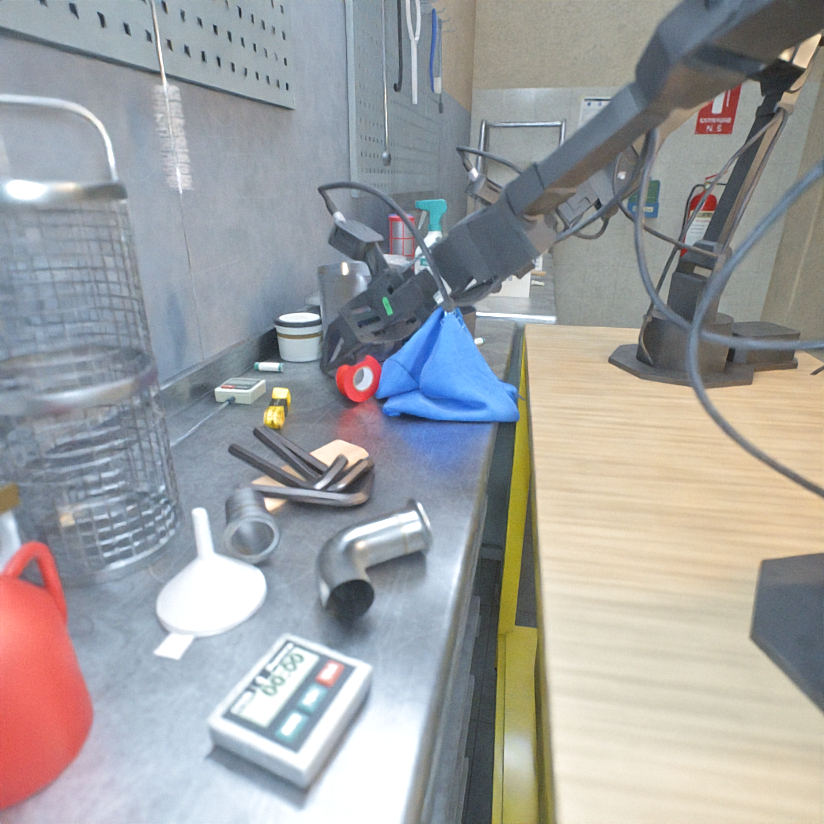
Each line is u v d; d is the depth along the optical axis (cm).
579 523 47.9
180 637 39.6
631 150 74.5
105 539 50.0
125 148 64.6
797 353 96.1
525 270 73.3
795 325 303.2
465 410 77.6
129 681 36.3
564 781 27.4
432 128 221.6
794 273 305.7
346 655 38.5
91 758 31.5
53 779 30.4
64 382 59.2
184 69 70.8
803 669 32.7
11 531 40.7
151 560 47.3
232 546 45.9
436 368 78.3
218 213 84.4
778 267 326.8
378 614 42.1
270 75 92.3
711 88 37.2
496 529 168.7
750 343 36.2
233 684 36.2
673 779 27.5
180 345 78.2
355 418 76.4
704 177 324.7
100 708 34.5
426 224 193.8
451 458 65.8
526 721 117.6
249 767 31.1
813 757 28.6
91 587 44.6
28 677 28.2
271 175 99.5
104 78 60.7
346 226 60.4
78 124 57.9
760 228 30.8
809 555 42.6
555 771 27.9
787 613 36.9
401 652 38.8
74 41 54.4
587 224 54.2
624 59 311.7
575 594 39.7
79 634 40.0
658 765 28.1
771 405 73.6
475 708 137.4
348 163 137.5
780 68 70.9
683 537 46.2
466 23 290.2
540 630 41.5
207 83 75.8
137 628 40.6
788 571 40.9
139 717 33.9
